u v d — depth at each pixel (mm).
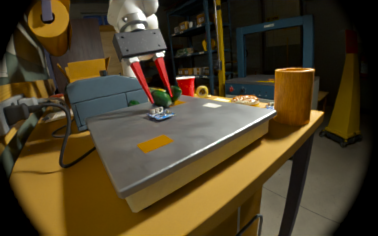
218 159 259
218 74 2130
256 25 1743
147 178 176
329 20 2549
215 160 255
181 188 235
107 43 3051
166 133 280
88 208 209
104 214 199
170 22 5668
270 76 1945
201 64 5371
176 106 445
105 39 3016
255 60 3852
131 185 166
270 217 1064
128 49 380
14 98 306
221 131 263
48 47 817
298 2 2804
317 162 1523
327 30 2635
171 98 460
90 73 1009
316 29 2782
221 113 348
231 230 508
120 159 215
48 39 633
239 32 1936
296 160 468
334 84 2795
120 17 380
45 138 484
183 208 201
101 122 381
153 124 329
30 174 293
